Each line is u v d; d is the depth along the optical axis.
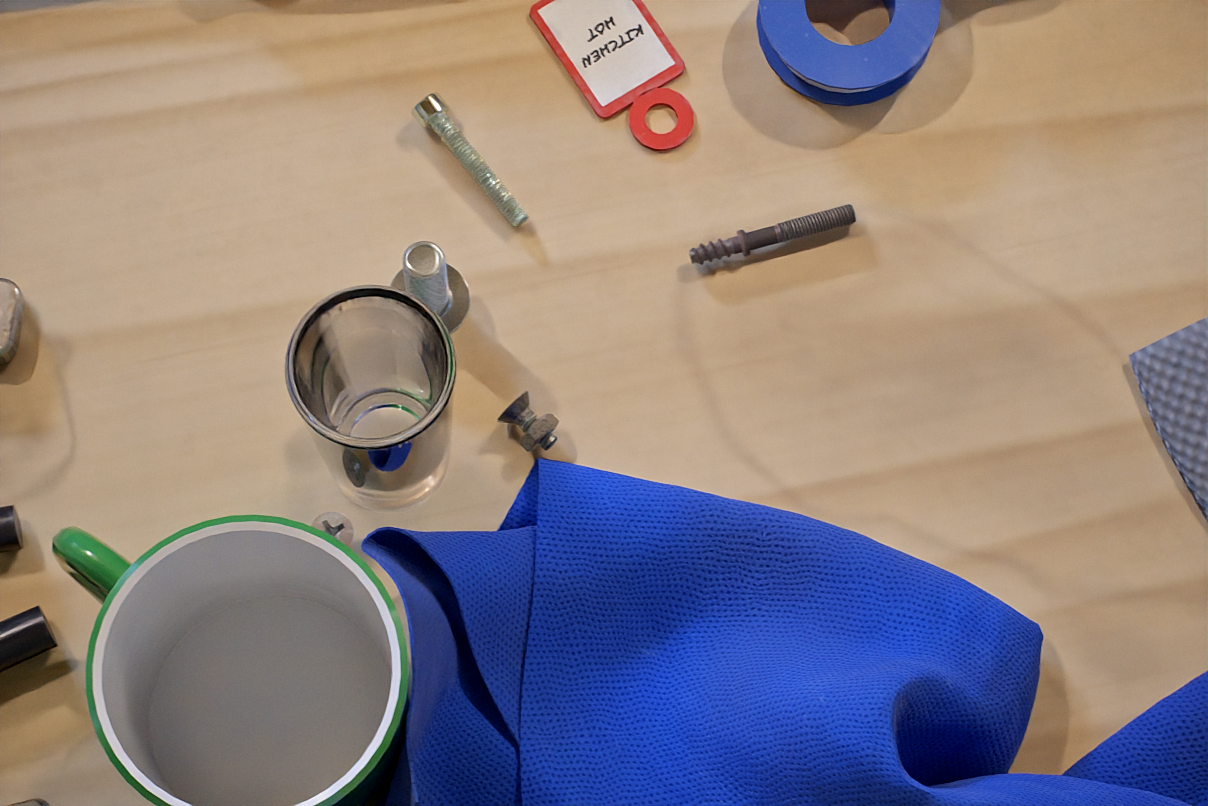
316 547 0.816
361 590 0.826
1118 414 0.921
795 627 0.889
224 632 0.894
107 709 0.807
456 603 0.893
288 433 0.915
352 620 0.893
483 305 0.925
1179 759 0.891
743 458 0.916
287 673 0.892
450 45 0.943
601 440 0.916
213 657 0.892
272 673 0.892
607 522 0.892
